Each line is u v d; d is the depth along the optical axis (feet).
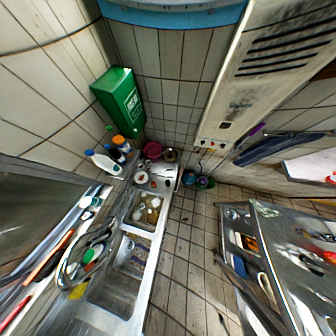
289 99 2.077
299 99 2.072
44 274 1.904
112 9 1.776
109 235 2.823
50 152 1.413
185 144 3.893
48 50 1.337
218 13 1.532
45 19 1.336
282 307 2.417
